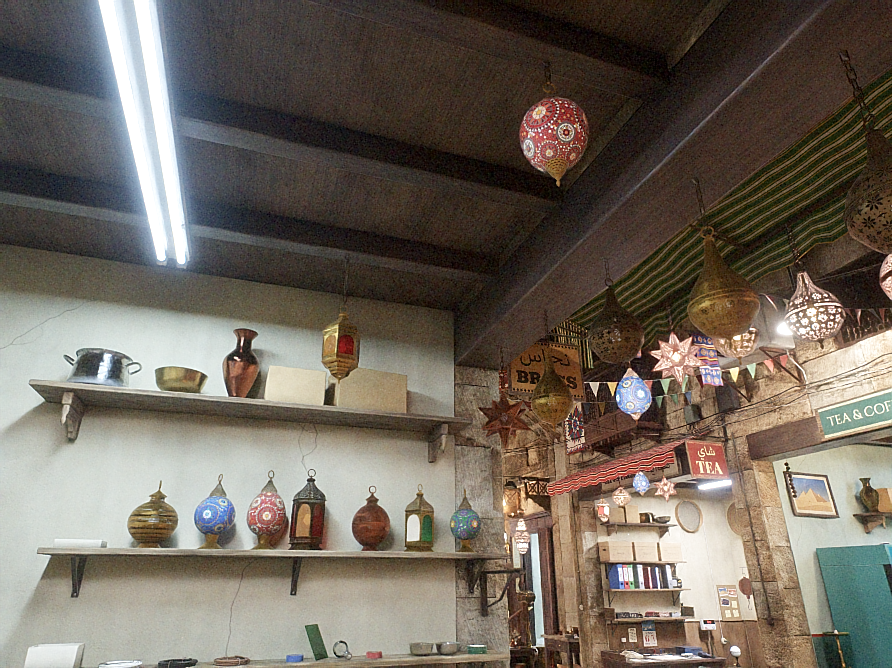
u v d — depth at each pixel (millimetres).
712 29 1376
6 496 2080
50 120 1754
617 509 7753
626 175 1645
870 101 1575
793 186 1867
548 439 11208
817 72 1225
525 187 1940
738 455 5390
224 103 1666
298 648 2206
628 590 7335
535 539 13548
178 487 2275
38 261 2416
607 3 1400
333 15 1429
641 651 7322
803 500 5245
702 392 5931
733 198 1998
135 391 2132
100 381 2115
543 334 2534
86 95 1534
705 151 1451
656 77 1483
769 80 1245
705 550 8220
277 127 1697
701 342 4935
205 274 2636
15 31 1469
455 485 2663
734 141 1418
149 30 1263
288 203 2142
